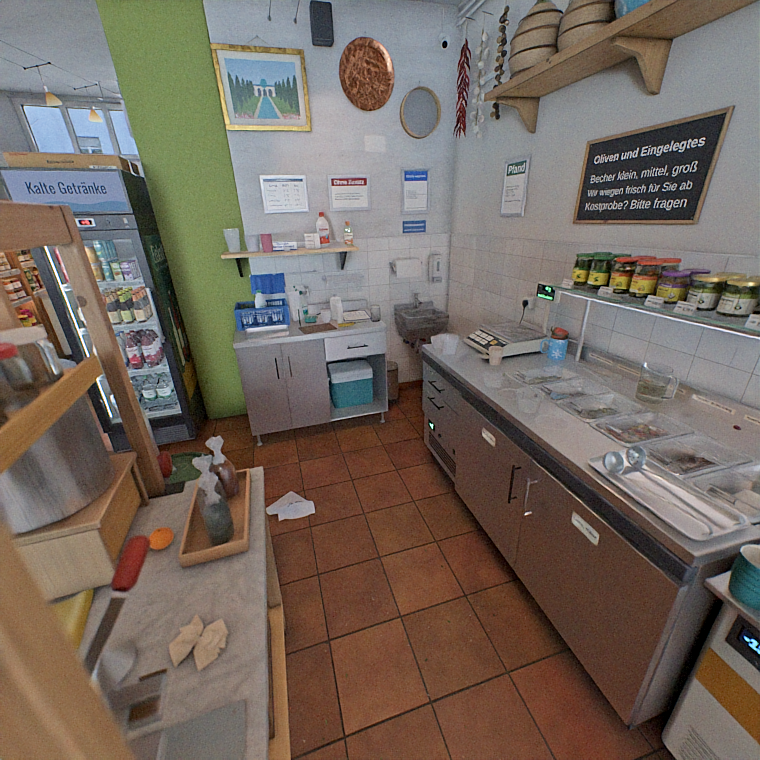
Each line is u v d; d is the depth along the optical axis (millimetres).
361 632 1661
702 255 1506
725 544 963
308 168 2900
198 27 2436
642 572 1084
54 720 169
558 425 1493
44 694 164
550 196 2215
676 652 1122
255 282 3033
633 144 1706
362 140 2933
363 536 2143
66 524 884
